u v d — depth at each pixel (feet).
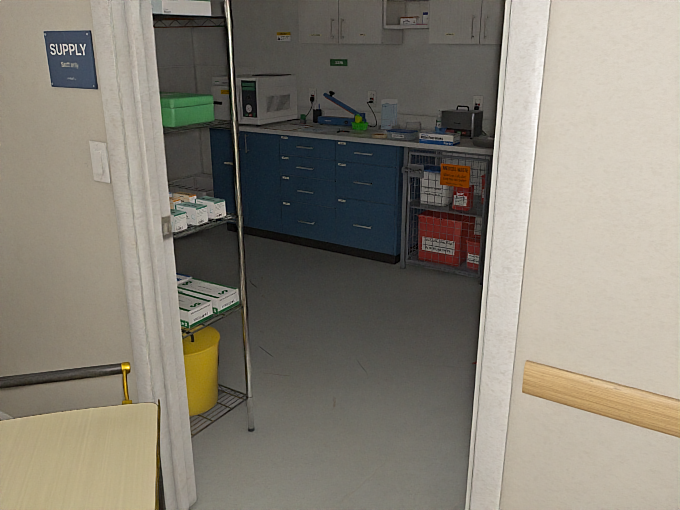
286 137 15.150
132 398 6.645
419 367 10.162
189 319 7.265
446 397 9.309
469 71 14.283
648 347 3.628
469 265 14.025
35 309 7.209
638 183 3.415
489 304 4.066
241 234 7.589
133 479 4.183
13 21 5.955
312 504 7.166
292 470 7.732
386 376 9.891
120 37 5.322
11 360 7.868
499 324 4.055
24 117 6.288
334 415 8.864
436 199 13.973
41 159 6.331
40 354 7.435
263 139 15.548
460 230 13.870
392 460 7.915
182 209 7.187
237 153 7.271
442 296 12.973
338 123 15.801
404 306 12.487
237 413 8.913
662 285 3.493
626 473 3.913
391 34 14.427
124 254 5.967
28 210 6.717
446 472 7.695
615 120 3.389
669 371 3.602
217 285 8.006
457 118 13.770
